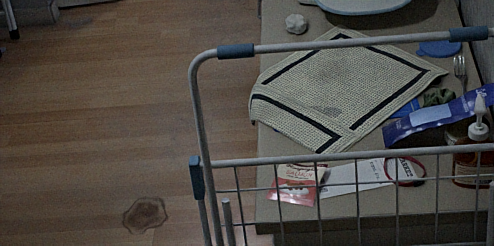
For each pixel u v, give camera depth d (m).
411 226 1.464
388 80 1.739
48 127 3.080
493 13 1.603
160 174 2.810
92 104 3.165
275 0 2.054
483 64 1.738
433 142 1.582
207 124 2.996
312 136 1.623
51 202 2.757
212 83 3.191
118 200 2.731
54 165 2.905
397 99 1.686
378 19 1.938
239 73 3.225
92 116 3.105
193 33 3.486
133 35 3.523
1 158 2.966
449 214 1.443
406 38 1.219
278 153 1.603
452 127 1.599
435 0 1.977
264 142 1.633
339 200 1.486
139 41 3.481
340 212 1.463
